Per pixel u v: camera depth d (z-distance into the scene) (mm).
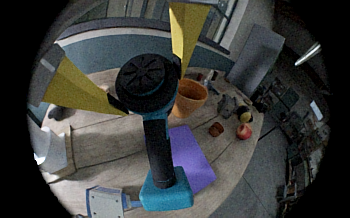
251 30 614
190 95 386
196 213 123
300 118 1556
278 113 3012
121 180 147
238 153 302
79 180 79
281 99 2763
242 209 480
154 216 100
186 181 104
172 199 72
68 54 142
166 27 338
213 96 575
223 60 838
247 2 287
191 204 73
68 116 174
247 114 410
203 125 368
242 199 614
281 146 1687
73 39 121
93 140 183
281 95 2659
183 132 305
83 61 228
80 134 169
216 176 220
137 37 328
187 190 82
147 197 69
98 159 156
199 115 405
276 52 481
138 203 86
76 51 169
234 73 1054
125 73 66
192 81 356
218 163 257
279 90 2717
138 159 207
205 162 242
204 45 576
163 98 75
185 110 306
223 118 441
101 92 51
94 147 172
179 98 263
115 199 66
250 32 639
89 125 207
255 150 1352
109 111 60
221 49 652
